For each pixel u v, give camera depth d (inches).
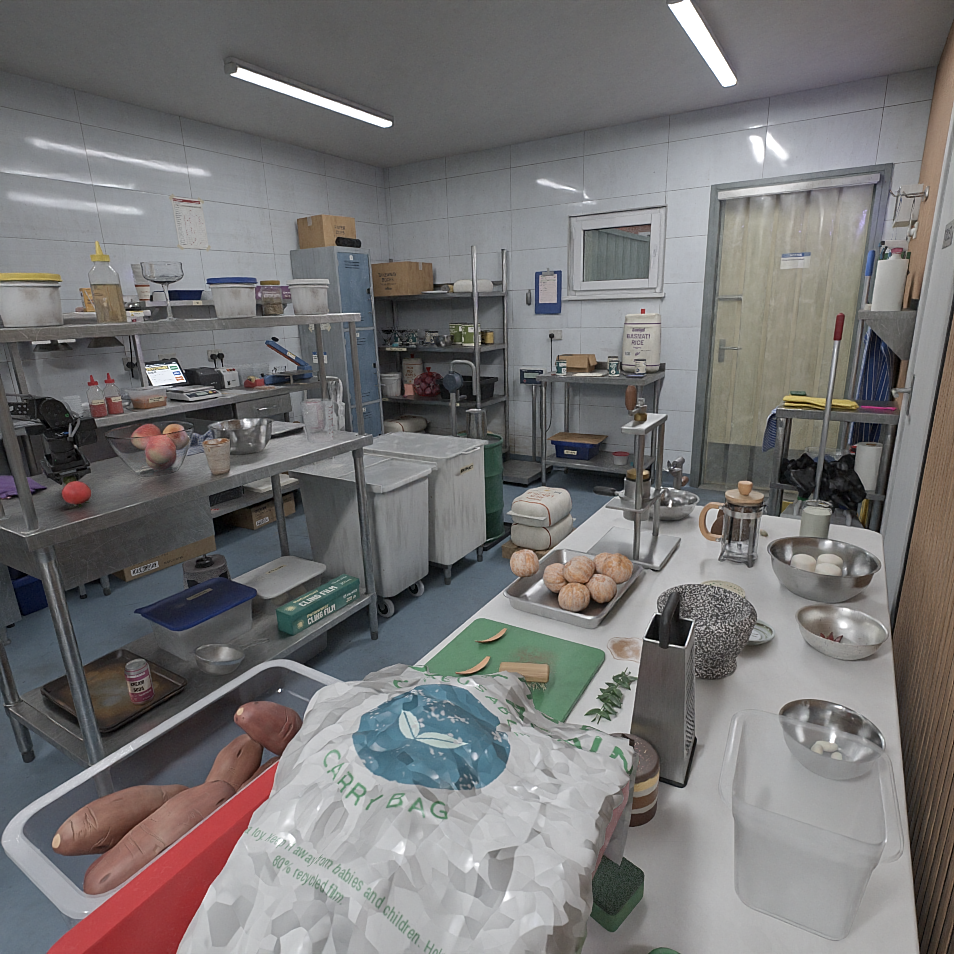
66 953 16.24
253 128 154.81
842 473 99.50
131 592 121.75
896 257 93.15
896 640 65.24
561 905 14.68
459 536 119.50
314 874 14.99
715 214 155.14
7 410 52.26
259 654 82.67
